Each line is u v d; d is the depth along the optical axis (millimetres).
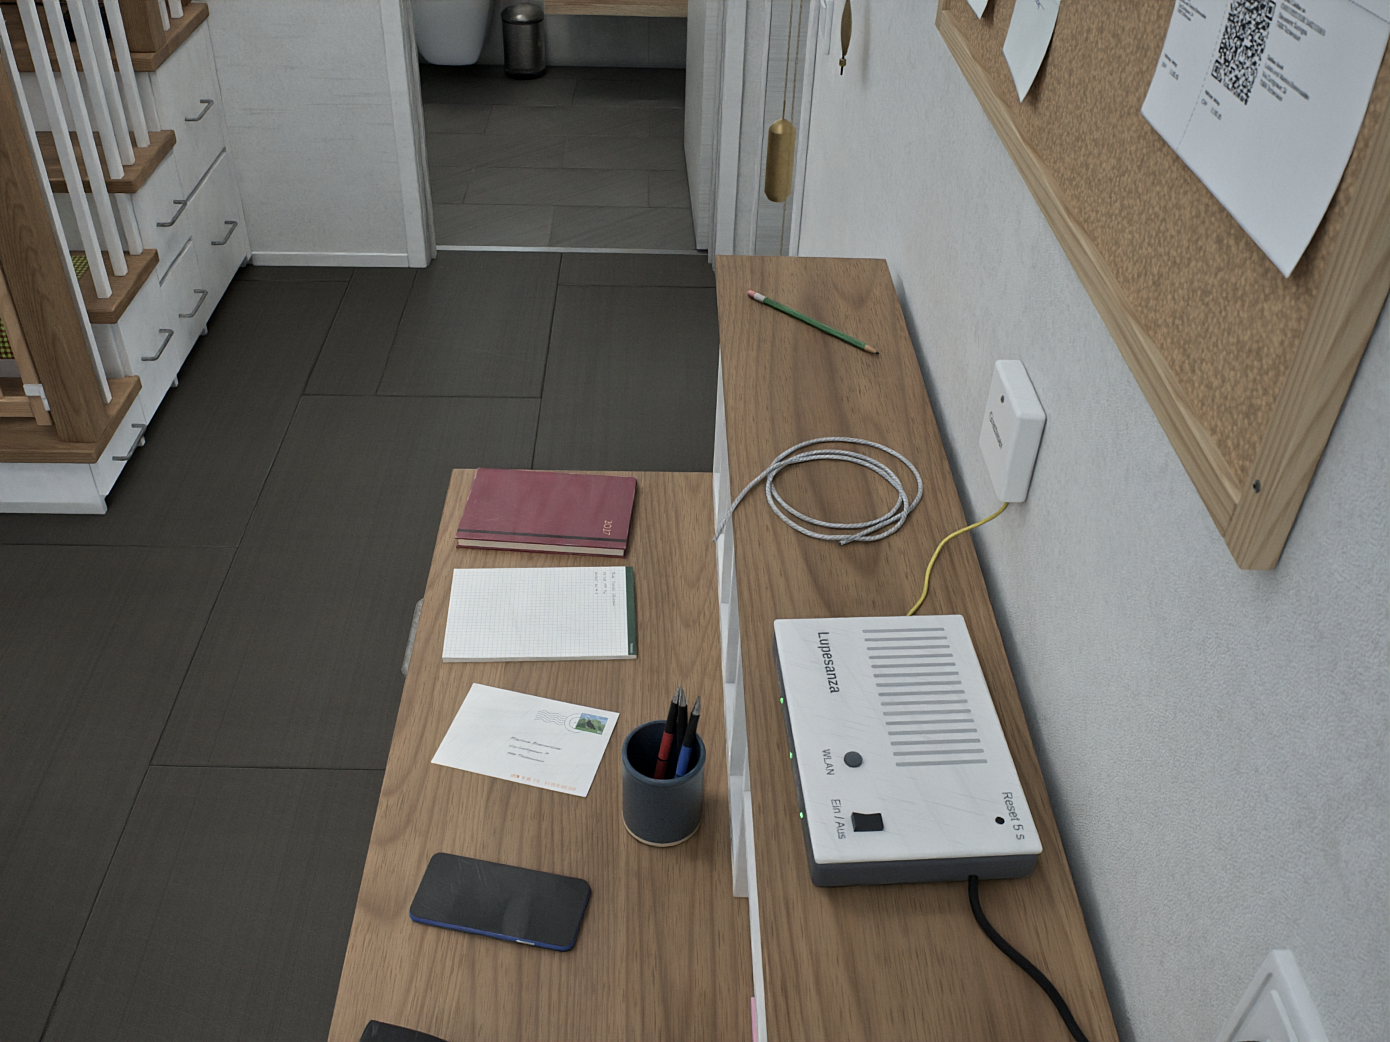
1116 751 746
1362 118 466
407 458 2906
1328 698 509
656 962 1068
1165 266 655
